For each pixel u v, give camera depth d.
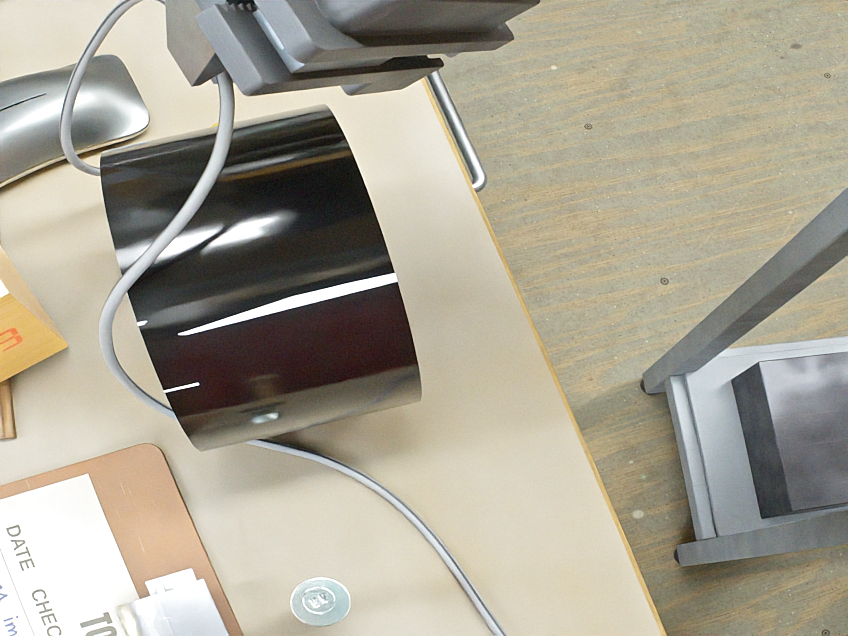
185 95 0.513
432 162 0.504
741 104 1.585
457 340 0.473
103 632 0.417
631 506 1.358
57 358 0.462
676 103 1.580
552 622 0.429
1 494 0.436
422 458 0.453
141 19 0.529
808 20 1.652
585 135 1.552
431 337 0.473
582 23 1.626
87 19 0.528
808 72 1.613
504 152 1.536
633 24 1.630
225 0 0.261
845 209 0.773
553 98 1.573
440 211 0.495
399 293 0.348
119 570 0.427
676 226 1.505
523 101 1.569
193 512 0.440
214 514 0.441
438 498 0.447
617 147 1.547
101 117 0.486
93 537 0.431
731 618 1.308
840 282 1.484
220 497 0.443
